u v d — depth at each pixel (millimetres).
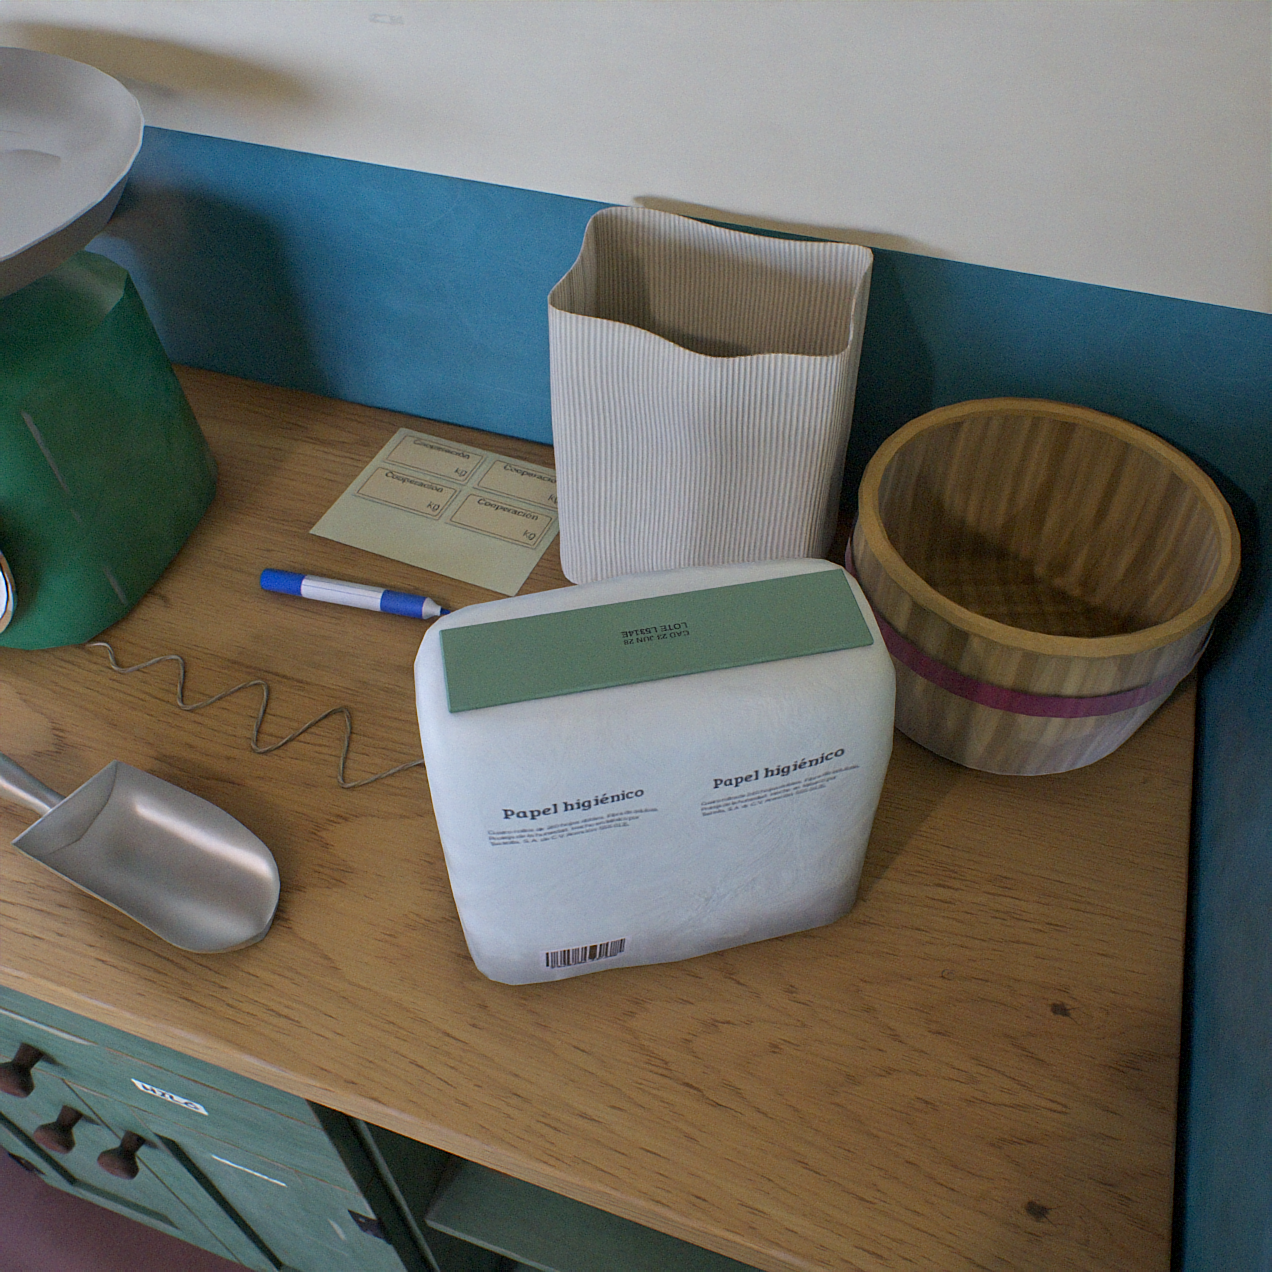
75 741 707
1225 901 586
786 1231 523
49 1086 900
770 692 477
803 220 691
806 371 605
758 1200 532
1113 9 561
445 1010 593
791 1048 578
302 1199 927
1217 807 641
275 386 937
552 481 855
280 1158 808
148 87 779
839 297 695
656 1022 587
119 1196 1247
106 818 664
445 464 868
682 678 480
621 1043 581
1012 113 610
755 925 593
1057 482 735
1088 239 643
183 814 654
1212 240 622
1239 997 532
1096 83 586
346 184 779
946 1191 534
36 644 745
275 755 698
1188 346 666
